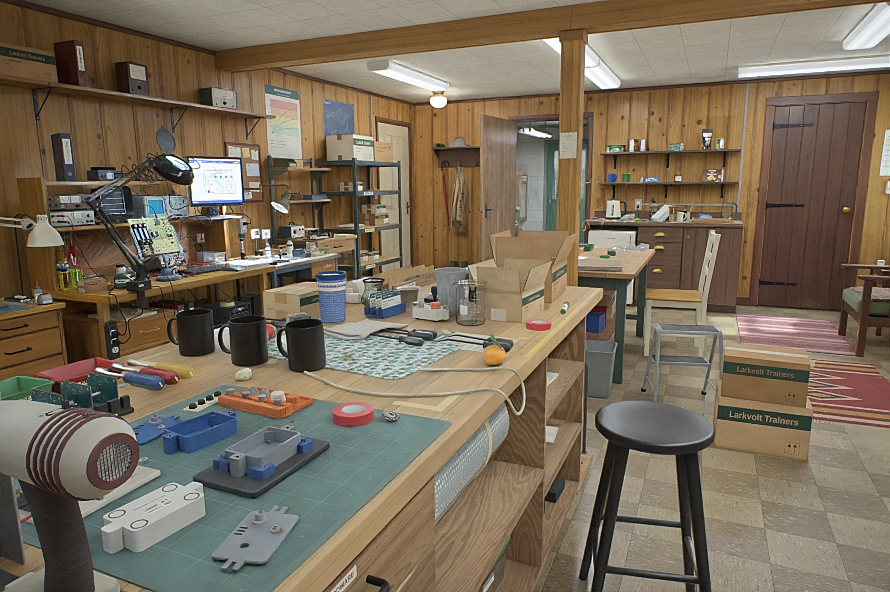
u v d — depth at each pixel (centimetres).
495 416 154.9
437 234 763.3
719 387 304.0
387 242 710.9
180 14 351.3
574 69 347.2
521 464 181.8
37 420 46.1
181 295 436.0
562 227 365.9
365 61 489.7
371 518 73.5
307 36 405.8
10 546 63.8
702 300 432.9
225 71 459.8
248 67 446.6
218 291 440.4
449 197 747.8
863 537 219.4
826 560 206.3
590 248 489.2
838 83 564.9
